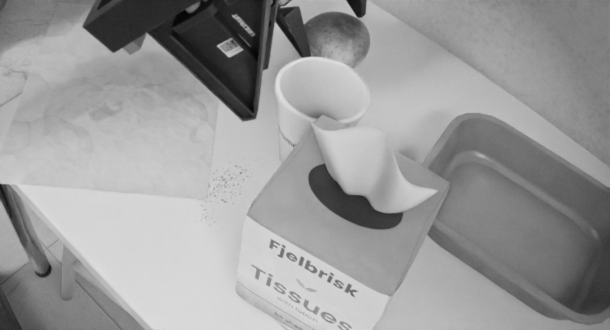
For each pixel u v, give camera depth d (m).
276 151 0.568
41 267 1.271
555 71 0.574
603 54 0.520
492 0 0.578
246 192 0.544
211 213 0.531
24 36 0.642
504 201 0.546
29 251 1.203
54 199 0.534
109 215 0.527
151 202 0.535
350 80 0.500
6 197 1.028
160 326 0.478
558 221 0.537
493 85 0.632
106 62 0.622
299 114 0.466
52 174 0.547
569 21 0.526
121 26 0.227
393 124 0.593
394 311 0.490
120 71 0.615
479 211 0.538
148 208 0.532
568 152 0.588
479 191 0.550
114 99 0.594
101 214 0.528
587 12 0.506
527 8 0.553
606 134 0.571
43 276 1.304
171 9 0.214
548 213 0.541
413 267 0.511
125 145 0.566
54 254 1.338
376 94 0.613
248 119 0.308
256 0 0.237
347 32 0.576
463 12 0.617
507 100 0.621
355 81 0.495
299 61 0.497
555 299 0.495
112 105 0.590
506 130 0.540
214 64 0.279
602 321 0.441
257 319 0.483
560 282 0.504
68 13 0.662
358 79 0.490
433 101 0.613
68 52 0.627
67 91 0.600
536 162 0.538
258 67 0.261
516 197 0.549
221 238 0.519
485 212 0.538
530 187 0.553
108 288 0.508
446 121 0.599
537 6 0.543
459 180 0.556
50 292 1.291
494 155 0.563
